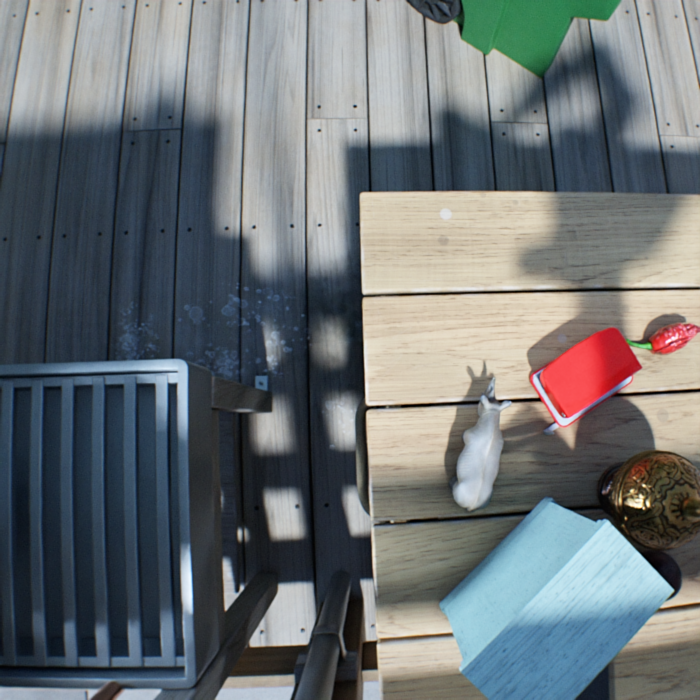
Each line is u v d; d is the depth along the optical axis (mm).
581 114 1292
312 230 1187
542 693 383
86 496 666
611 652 392
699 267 611
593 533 406
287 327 1153
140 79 1201
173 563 665
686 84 1337
